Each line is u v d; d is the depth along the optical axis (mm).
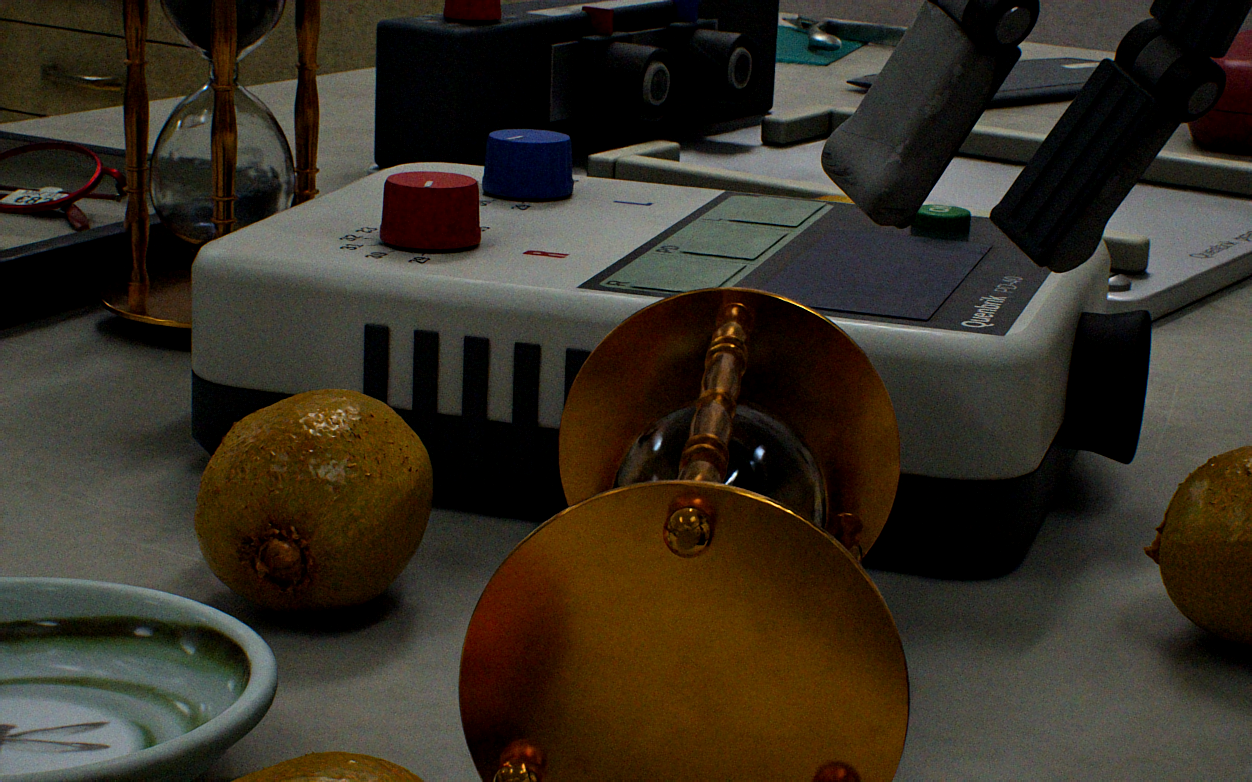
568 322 590
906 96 416
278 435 528
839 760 409
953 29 410
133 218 774
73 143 936
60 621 483
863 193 420
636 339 535
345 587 525
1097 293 661
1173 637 551
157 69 3927
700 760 411
